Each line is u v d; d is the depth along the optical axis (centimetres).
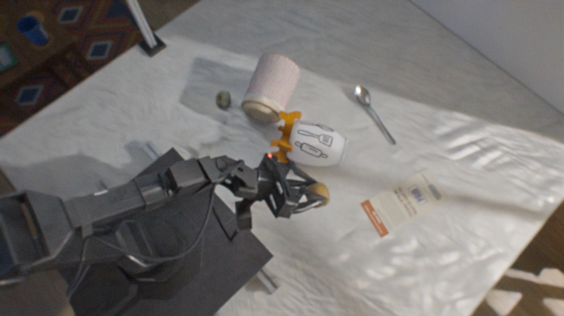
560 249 159.0
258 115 97.6
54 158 98.5
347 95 106.0
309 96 105.8
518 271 178.4
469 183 97.2
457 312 86.3
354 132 102.0
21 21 152.4
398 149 100.4
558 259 164.5
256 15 115.5
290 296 87.2
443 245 91.6
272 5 117.0
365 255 90.6
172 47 111.1
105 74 107.6
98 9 229.8
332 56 110.5
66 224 47.5
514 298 174.1
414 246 91.5
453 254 90.9
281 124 102.6
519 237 92.5
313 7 116.8
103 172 97.3
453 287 88.2
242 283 84.6
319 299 87.0
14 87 165.2
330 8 116.8
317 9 116.6
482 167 98.8
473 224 93.5
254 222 93.1
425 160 99.3
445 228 93.1
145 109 103.8
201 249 86.3
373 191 96.2
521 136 102.1
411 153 100.0
